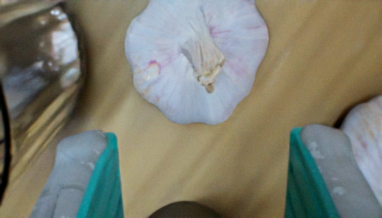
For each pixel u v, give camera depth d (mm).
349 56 214
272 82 219
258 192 231
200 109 181
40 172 235
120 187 98
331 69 216
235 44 175
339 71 216
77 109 226
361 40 212
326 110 220
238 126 224
